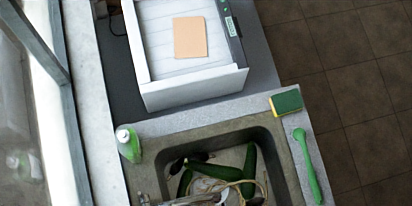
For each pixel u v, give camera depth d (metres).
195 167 1.458
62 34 1.377
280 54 2.433
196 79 1.386
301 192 1.320
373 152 2.281
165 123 1.381
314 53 2.437
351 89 2.380
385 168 2.256
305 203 1.314
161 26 1.473
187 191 1.443
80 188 1.242
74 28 1.408
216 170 1.449
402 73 2.411
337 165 2.261
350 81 2.393
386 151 2.282
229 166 1.465
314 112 2.341
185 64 1.435
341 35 2.472
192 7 1.494
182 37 1.458
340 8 2.522
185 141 1.363
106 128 1.315
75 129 1.291
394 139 2.301
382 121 2.330
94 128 1.315
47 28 1.427
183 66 1.433
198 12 1.489
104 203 1.252
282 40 2.457
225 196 1.474
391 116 2.338
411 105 2.357
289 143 1.366
